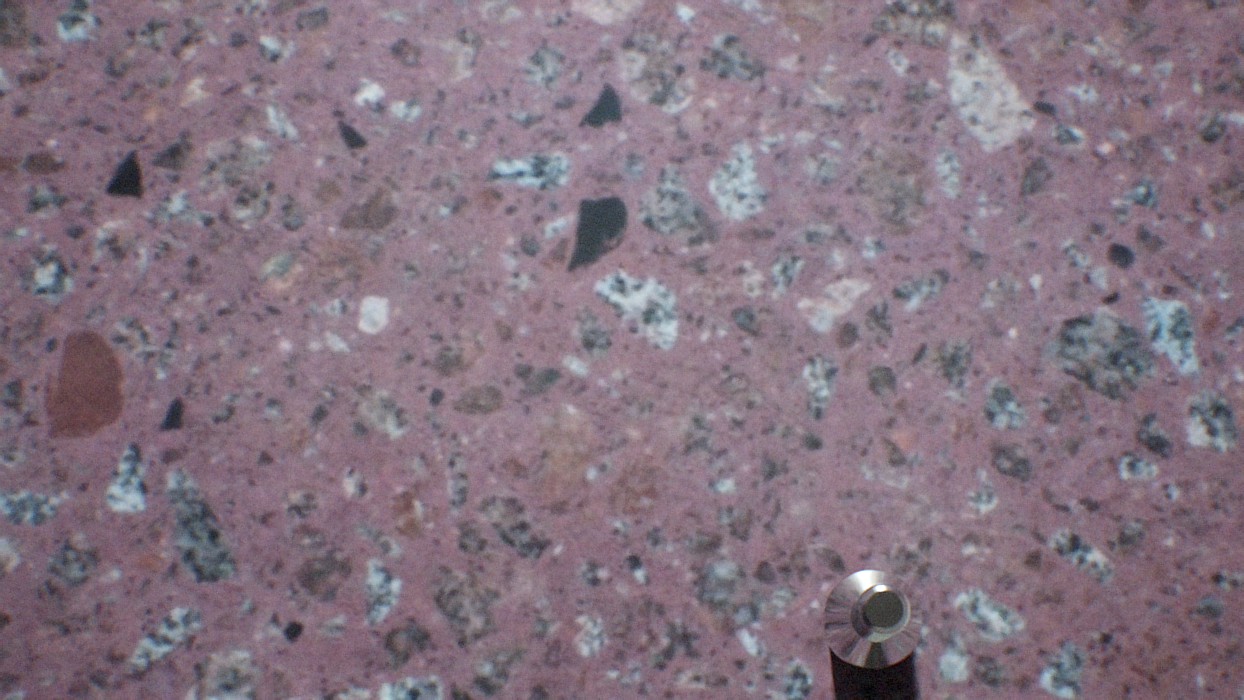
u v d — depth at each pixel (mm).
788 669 758
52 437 768
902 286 769
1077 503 762
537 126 776
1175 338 767
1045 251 770
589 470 765
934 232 771
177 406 769
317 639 761
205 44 780
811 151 774
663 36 778
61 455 768
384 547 764
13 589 764
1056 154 773
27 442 768
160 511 766
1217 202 771
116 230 774
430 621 761
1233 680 756
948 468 764
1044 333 767
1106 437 764
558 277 771
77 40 780
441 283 771
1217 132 773
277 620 762
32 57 780
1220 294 768
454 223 773
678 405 767
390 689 759
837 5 778
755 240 771
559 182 774
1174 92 774
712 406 767
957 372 767
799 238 771
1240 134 773
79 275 773
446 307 771
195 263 773
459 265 772
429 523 764
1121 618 759
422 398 768
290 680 760
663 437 766
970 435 765
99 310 772
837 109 775
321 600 762
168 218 775
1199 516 761
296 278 772
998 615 759
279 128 777
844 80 776
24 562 765
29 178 776
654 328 769
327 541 764
